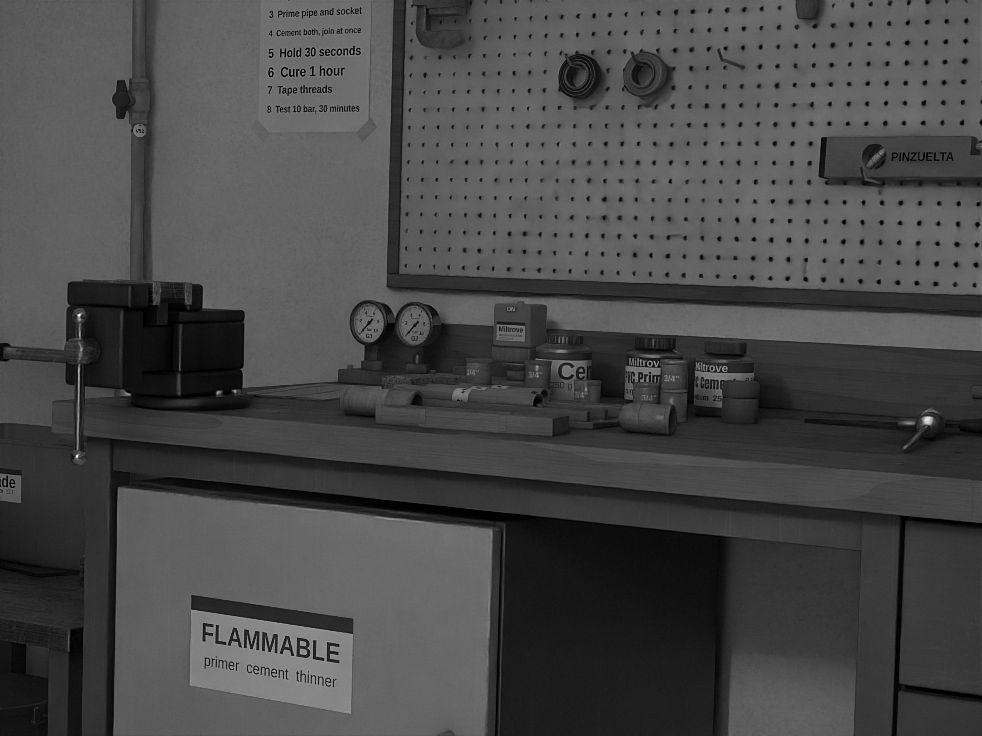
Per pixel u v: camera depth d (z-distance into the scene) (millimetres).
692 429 2356
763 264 2716
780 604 2744
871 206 2633
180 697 2477
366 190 3080
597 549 2434
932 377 2598
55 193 3416
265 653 2405
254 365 3205
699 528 2098
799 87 2680
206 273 3250
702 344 2768
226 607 2434
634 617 2525
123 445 2510
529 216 2905
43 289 3438
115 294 2324
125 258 3339
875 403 2640
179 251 3278
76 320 2309
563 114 2870
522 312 2815
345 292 3107
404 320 2938
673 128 2779
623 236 2826
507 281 2923
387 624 2311
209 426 2379
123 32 3324
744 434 2309
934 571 1961
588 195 2853
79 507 3046
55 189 3415
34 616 2698
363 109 3073
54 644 2631
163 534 2482
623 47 2816
